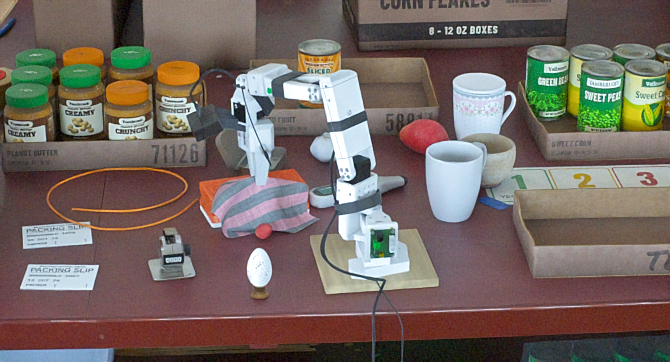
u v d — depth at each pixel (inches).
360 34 117.69
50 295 83.80
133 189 96.00
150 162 98.70
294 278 85.93
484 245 89.70
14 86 98.40
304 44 106.80
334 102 84.09
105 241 89.65
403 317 82.85
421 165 99.64
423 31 118.15
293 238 90.28
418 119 103.54
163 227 91.36
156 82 106.89
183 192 95.39
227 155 97.08
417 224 92.06
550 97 105.29
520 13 118.40
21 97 96.70
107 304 83.02
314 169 98.93
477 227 91.77
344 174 85.28
